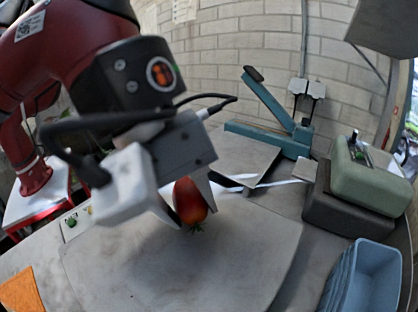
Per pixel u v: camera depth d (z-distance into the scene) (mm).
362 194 180
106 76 71
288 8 435
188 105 1023
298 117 628
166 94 92
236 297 118
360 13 118
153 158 112
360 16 128
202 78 868
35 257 133
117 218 64
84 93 84
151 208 68
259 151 469
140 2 882
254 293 120
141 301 106
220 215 222
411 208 589
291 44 511
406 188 119
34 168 333
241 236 189
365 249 124
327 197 238
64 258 120
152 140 121
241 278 138
